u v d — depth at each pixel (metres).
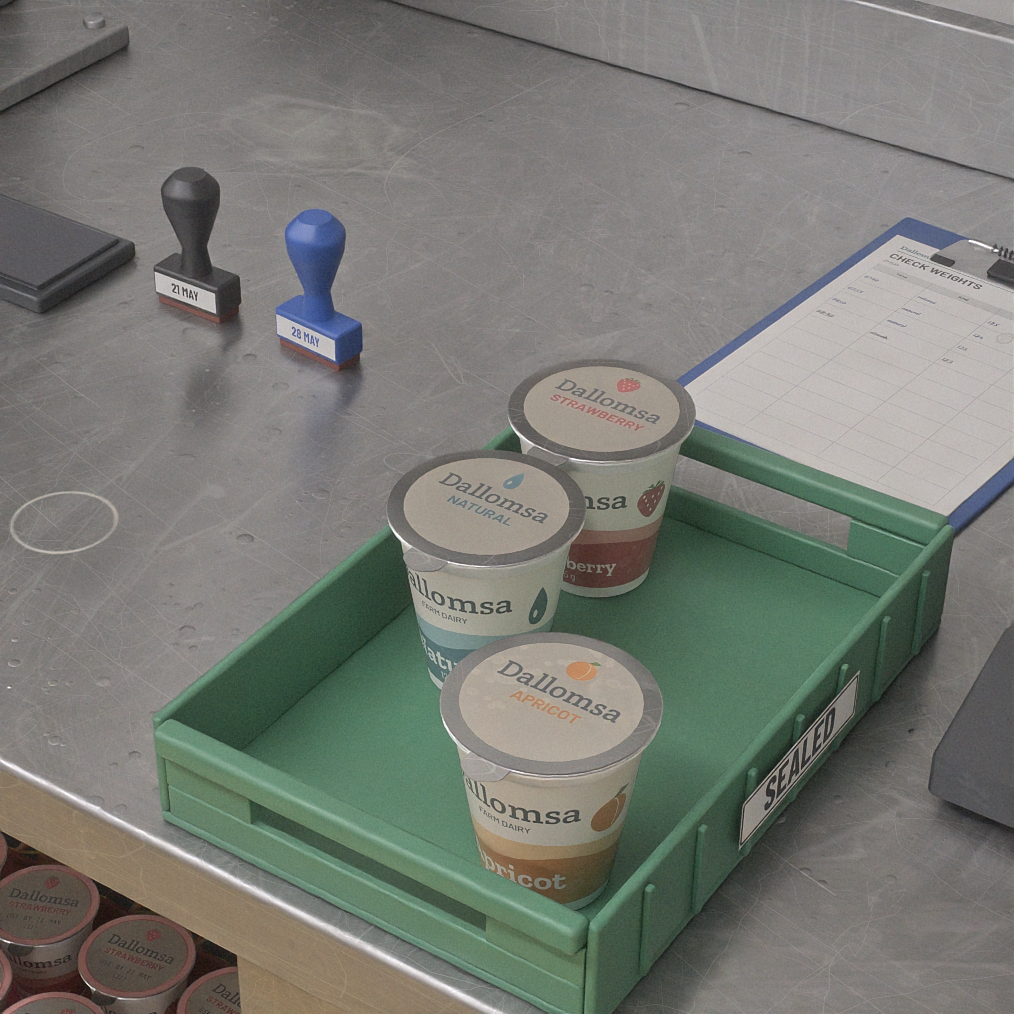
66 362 1.138
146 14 1.468
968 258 1.218
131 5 1.479
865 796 0.893
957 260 1.217
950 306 1.182
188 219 1.138
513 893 0.779
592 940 0.770
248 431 1.091
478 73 1.405
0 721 0.923
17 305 1.180
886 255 1.223
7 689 0.939
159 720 0.849
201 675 0.947
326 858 0.834
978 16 1.284
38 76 1.371
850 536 0.977
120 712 0.928
